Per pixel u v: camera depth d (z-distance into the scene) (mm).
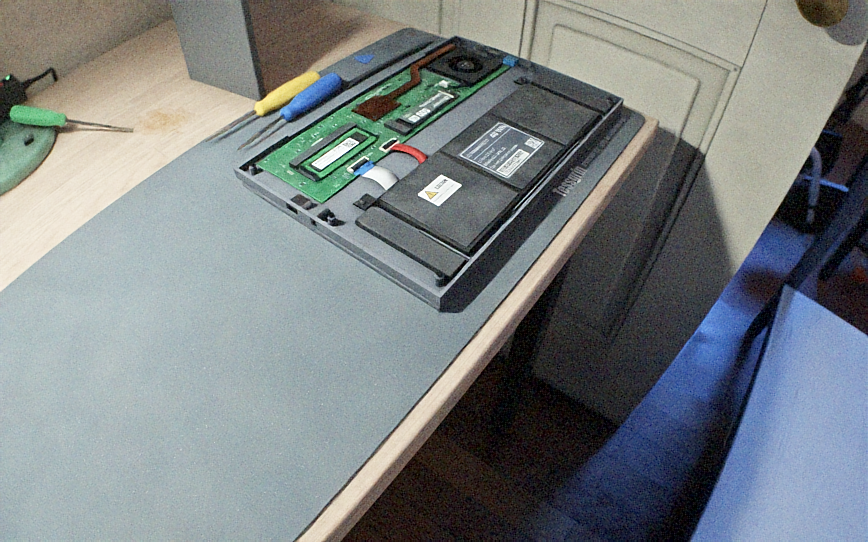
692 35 499
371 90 490
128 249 363
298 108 468
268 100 471
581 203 411
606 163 446
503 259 368
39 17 511
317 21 635
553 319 990
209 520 241
